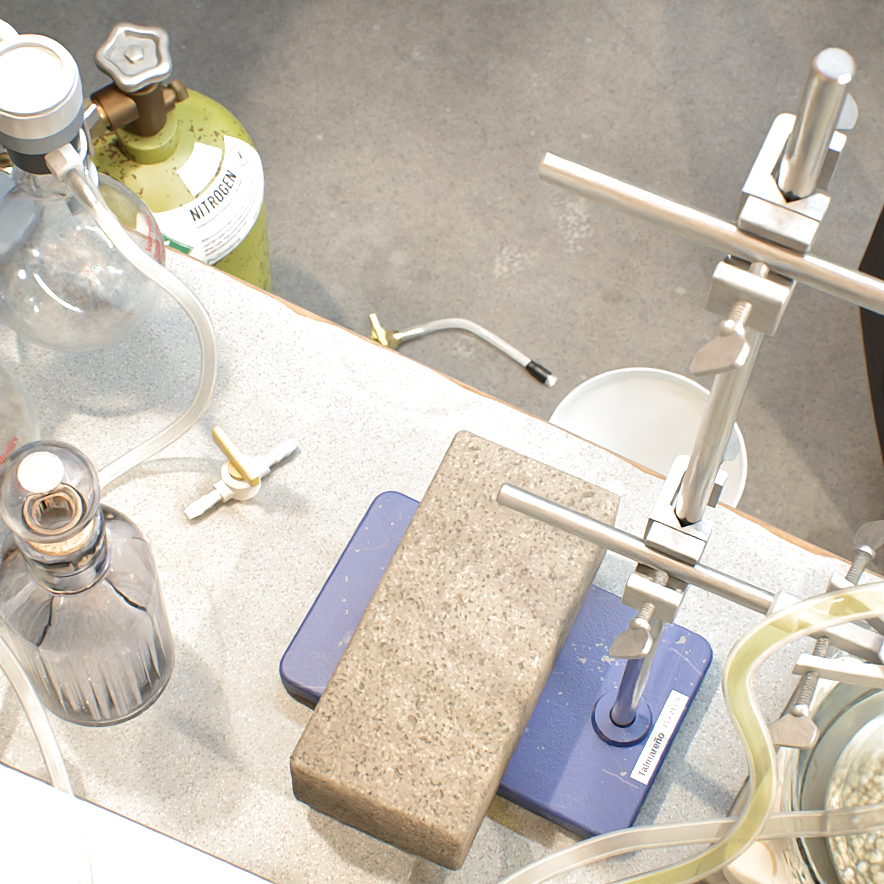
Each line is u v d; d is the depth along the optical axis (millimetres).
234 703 1193
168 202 1732
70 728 1184
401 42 2291
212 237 1754
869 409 2120
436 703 1111
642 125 2255
